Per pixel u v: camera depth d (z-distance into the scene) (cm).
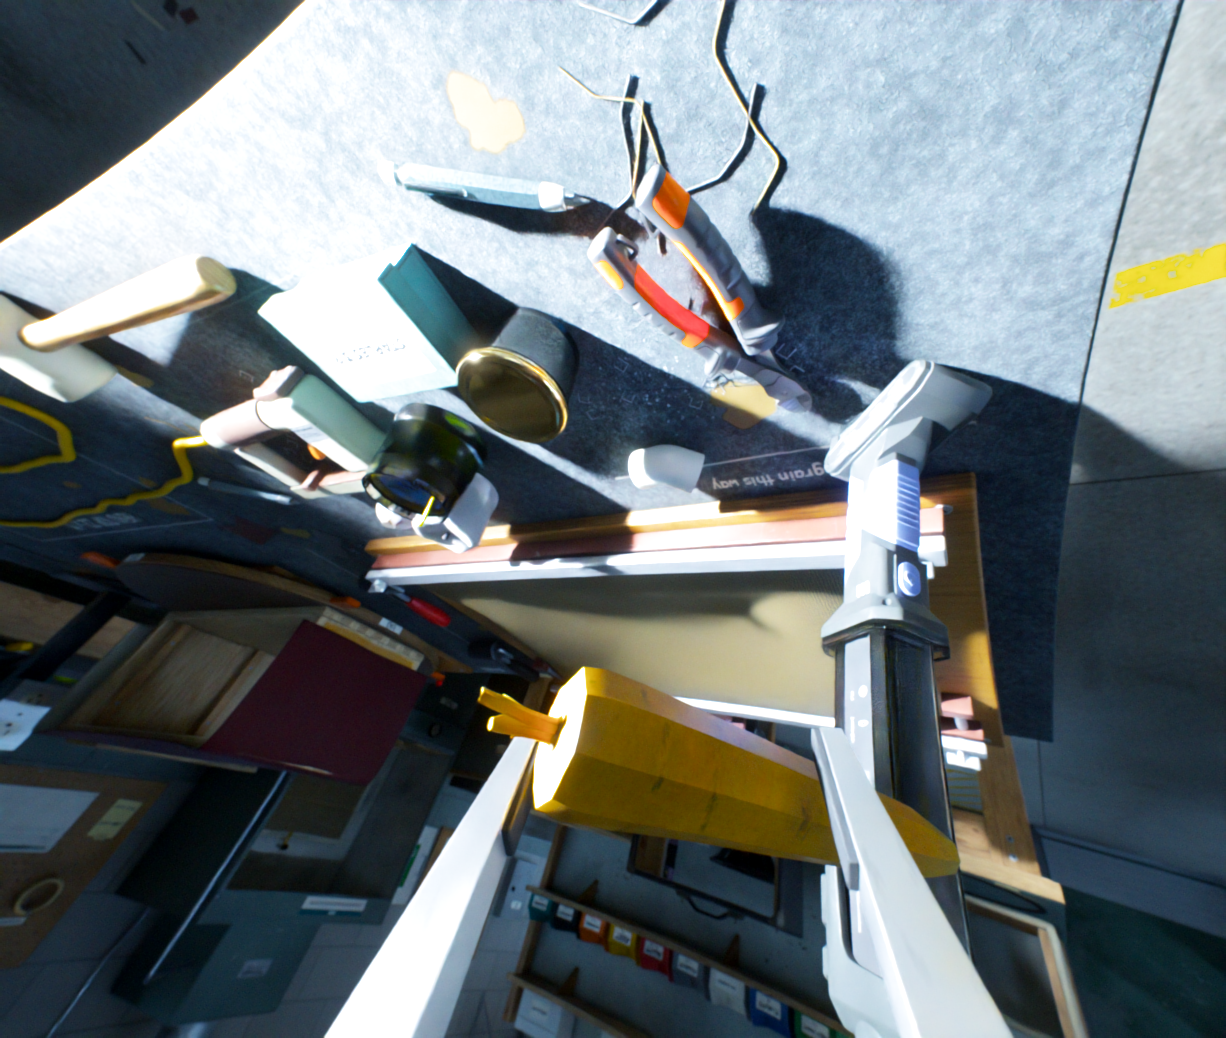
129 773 286.4
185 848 278.3
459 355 40.8
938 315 33.5
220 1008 268.9
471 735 385.6
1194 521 156.0
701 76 27.3
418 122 32.3
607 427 48.2
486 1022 455.8
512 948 478.7
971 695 71.1
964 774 378.3
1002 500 44.6
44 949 270.9
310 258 42.1
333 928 359.2
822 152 28.4
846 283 32.9
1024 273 31.0
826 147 28.2
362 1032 9.3
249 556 103.7
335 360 42.9
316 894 282.4
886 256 31.4
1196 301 113.7
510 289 39.0
